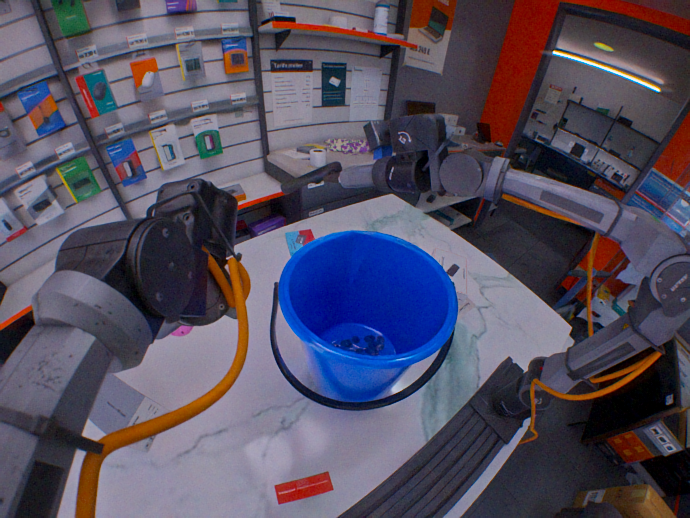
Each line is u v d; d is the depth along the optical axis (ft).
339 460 1.446
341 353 0.930
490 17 3.094
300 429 1.556
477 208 7.121
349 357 0.921
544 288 6.179
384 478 1.382
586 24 2.823
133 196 2.610
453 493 1.225
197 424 1.513
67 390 0.180
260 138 3.158
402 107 4.129
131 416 1.193
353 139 3.982
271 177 3.474
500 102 4.846
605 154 7.083
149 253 0.302
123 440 0.234
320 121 3.465
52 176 1.752
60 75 1.141
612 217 0.539
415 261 1.388
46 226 2.011
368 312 1.929
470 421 1.482
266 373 1.785
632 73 3.850
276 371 1.800
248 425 1.546
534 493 3.062
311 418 1.605
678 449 1.951
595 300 3.848
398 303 1.684
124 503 1.117
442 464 1.319
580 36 3.581
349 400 1.535
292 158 3.177
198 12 1.520
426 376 1.447
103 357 0.237
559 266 6.988
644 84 3.753
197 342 1.906
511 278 2.594
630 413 2.546
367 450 1.489
